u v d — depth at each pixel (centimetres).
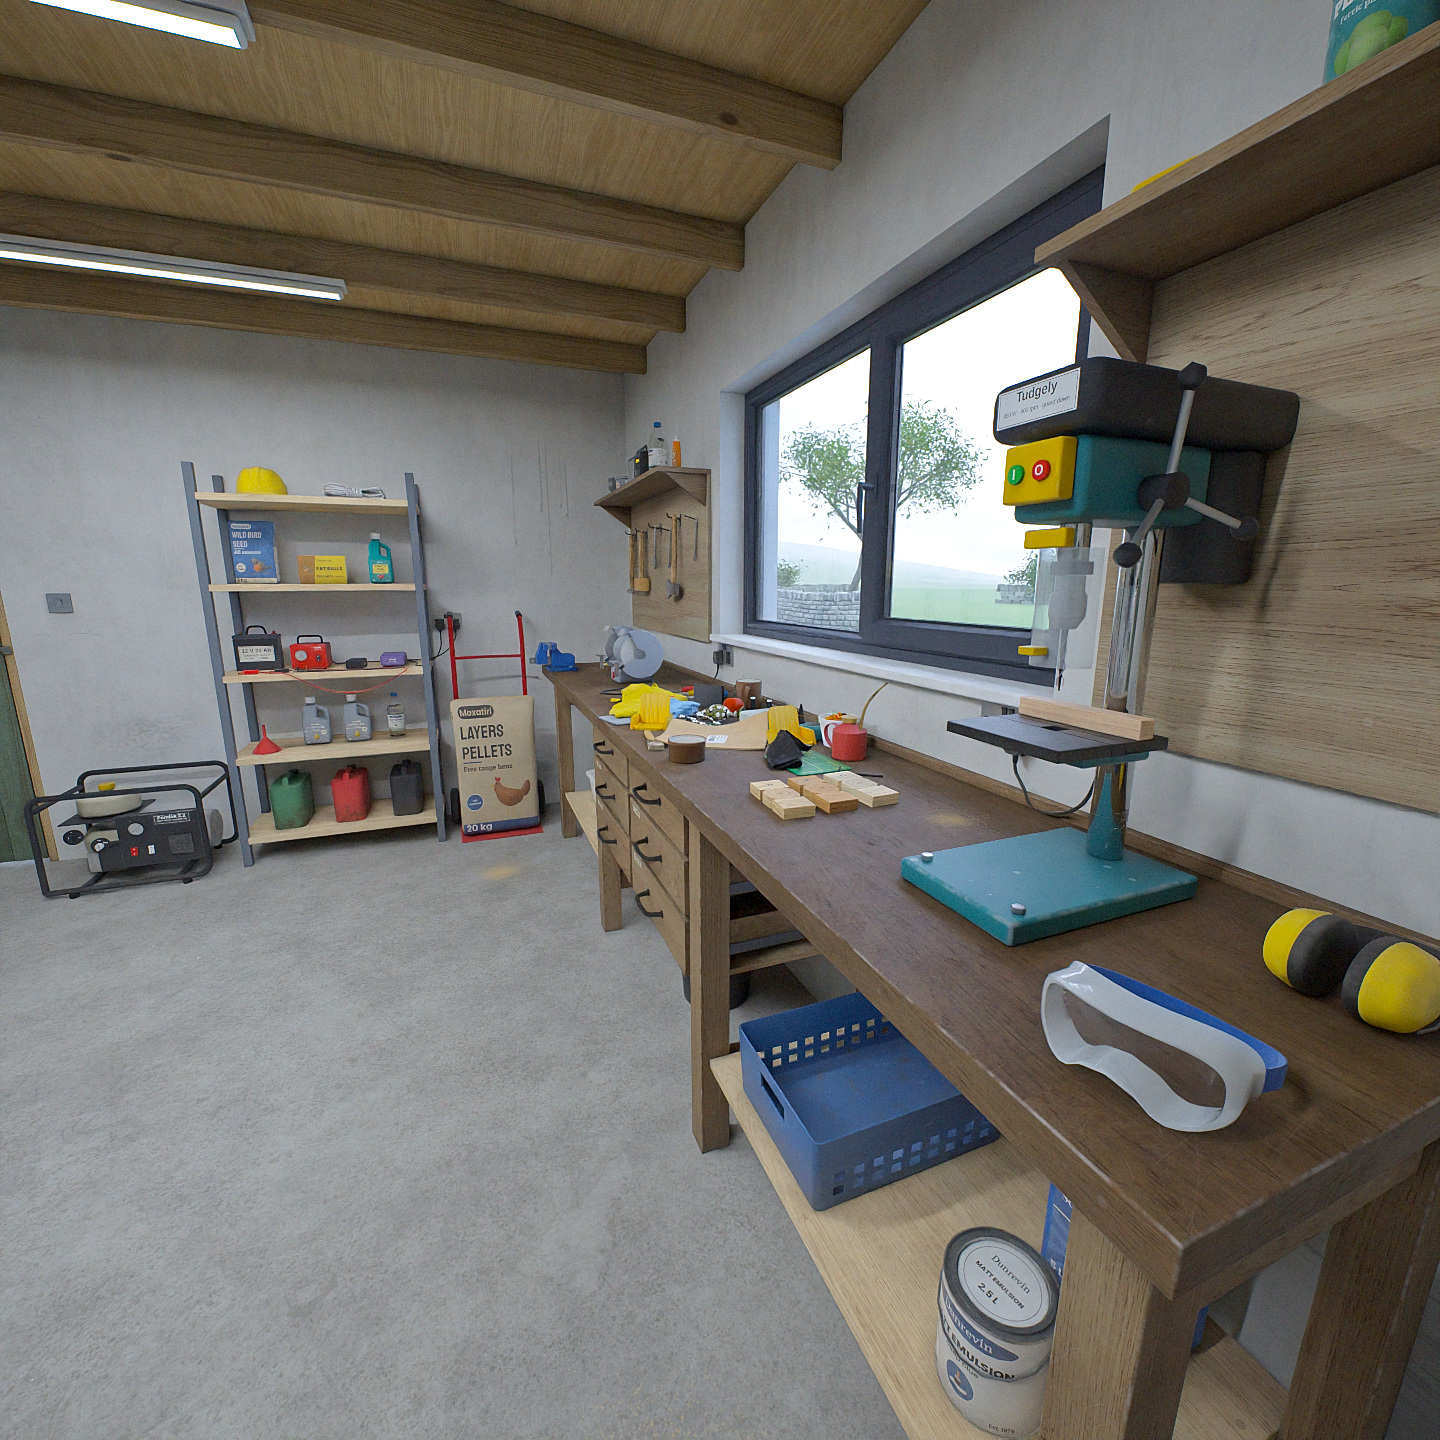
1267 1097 51.5
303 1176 145.5
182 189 191.3
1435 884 71.0
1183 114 88.4
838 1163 109.7
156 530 302.1
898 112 141.2
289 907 267.7
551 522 366.3
